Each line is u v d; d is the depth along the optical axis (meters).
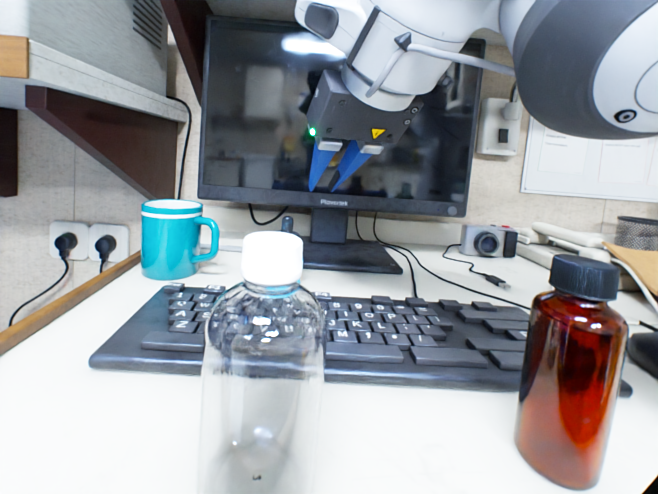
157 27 0.578
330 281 0.464
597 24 0.131
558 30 0.143
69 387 0.231
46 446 0.186
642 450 0.209
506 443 0.210
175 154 0.706
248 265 0.152
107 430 0.199
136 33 0.510
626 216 0.705
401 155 0.563
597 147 0.726
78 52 0.385
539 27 0.150
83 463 0.178
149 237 0.418
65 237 0.693
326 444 0.200
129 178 0.529
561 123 0.168
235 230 0.708
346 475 0.181
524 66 0.163
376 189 0.568
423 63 0.234
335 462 0.188
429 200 0.571
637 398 0.262
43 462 0.177
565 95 0.152
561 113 0.161
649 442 0.216
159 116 0.605
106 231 0.715
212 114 0.551
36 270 0.732
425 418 0.226
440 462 0.193
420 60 0.232
